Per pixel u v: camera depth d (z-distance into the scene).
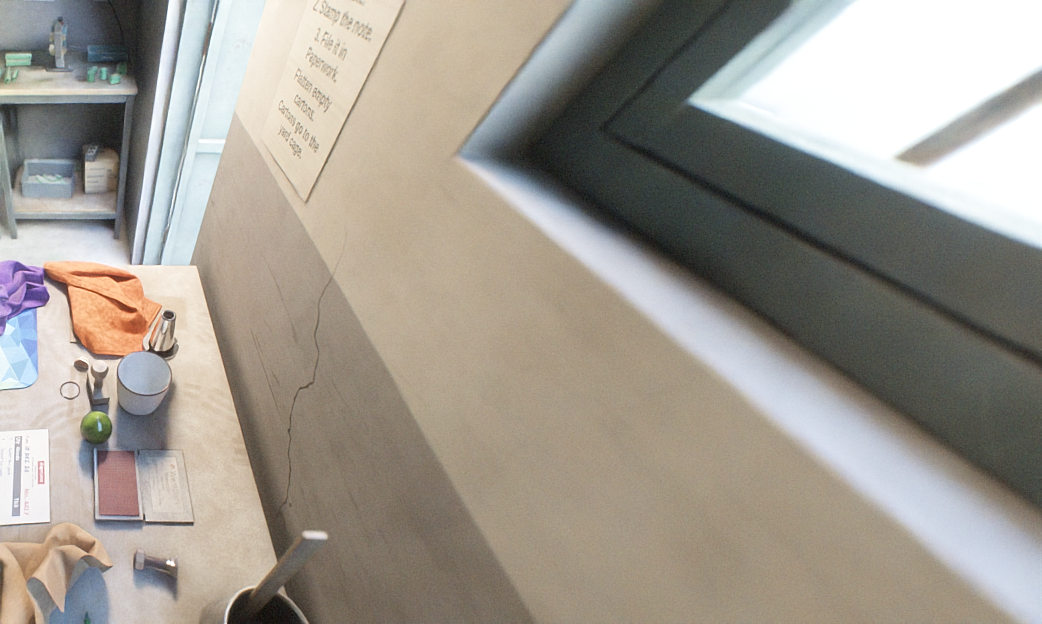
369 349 0.387
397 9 0.354
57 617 0.486
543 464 0.241
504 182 0.274
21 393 0.688
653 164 0.229
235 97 1.471
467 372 0.289
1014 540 0.132
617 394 0.208
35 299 0.822
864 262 0.169
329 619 0.446
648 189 0.231
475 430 0.283
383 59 0.371
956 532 0.133
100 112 2.333
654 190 0.229
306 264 0.496
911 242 0.159
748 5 0.198
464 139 0.293
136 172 2.013
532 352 0.248
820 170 0.179
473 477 0.284
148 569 0.518
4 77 1.824
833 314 0.174
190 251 2.043
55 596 0.441
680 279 0.212
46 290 0.807
